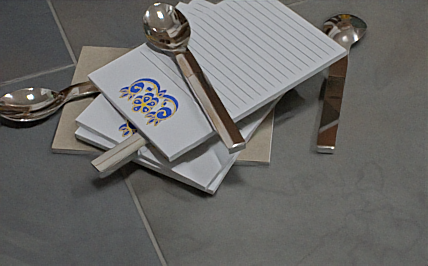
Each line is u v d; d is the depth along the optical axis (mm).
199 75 773
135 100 777
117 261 704
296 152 776
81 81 833
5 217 736
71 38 883
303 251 706
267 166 766
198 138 737
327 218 727
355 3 908
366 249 706
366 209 732
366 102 814
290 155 774
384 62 849
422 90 823
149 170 766
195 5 867
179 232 722
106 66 811
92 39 881
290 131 792
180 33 825
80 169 769
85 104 813
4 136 797
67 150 778
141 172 765
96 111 783
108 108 786
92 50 862
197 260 703
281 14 831
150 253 709
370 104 812
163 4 838
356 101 815
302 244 711
